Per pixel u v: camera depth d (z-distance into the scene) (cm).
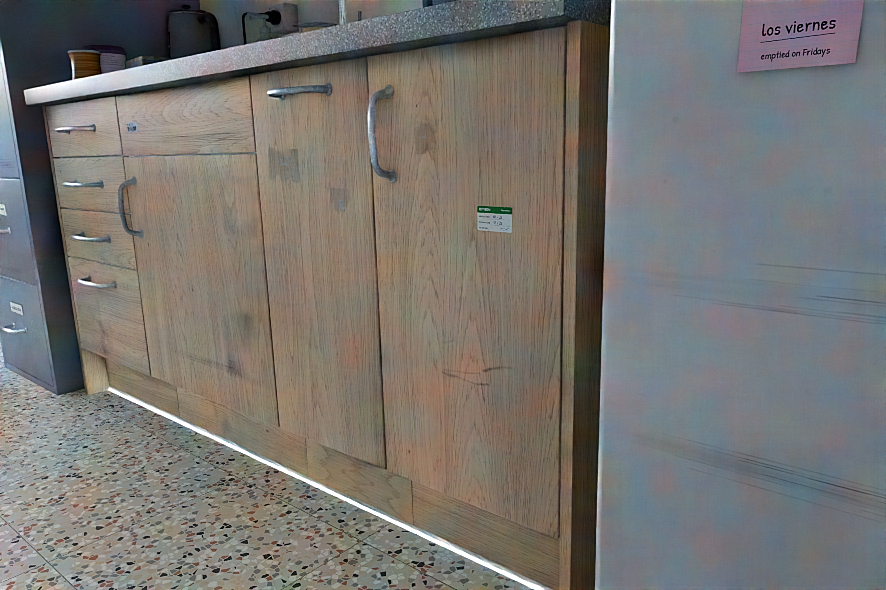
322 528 130.6
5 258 215.5
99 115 167.7
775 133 64.2
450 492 110.9
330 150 114.5
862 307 62.2
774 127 64.2
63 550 125.6
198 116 138.9
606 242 77.9
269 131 124.5
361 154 109.8
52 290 202.7
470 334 101.8
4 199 206.0
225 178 136.7
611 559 85.5
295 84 117.3
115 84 151.1
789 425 68.3
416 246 105.7
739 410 71.4
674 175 71.2
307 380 131.2
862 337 62.6
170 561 121.3
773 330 67.6
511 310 95.9
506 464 101.9
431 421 110.8
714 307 71.1
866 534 65.5
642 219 74.4
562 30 82.9
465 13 86.9
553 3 78.7
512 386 98.4
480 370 101.8
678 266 72.8
